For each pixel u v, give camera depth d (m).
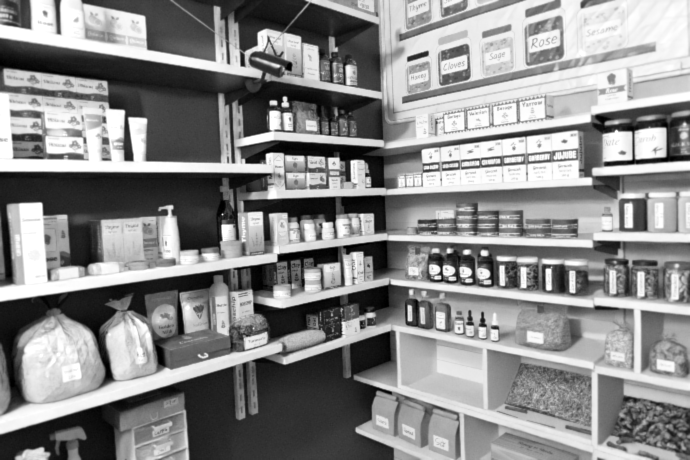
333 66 2.041
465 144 2.198
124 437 1.591
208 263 1.603
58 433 1.490
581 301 1.681
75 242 1.603
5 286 1.247
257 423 2.103
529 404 1.990
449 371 2.429
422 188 2.119
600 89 1.618
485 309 2.267
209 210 1.939
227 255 1.695
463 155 1.994
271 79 1.793
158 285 1.799
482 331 1.987
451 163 2.038
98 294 1.654
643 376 1.559
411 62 2.460
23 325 1.502
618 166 1.573
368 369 2.562
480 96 2.208
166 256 1.651
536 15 1.997
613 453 1.637
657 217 1.521
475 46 2.199
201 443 1.922
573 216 1.962
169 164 1.508
